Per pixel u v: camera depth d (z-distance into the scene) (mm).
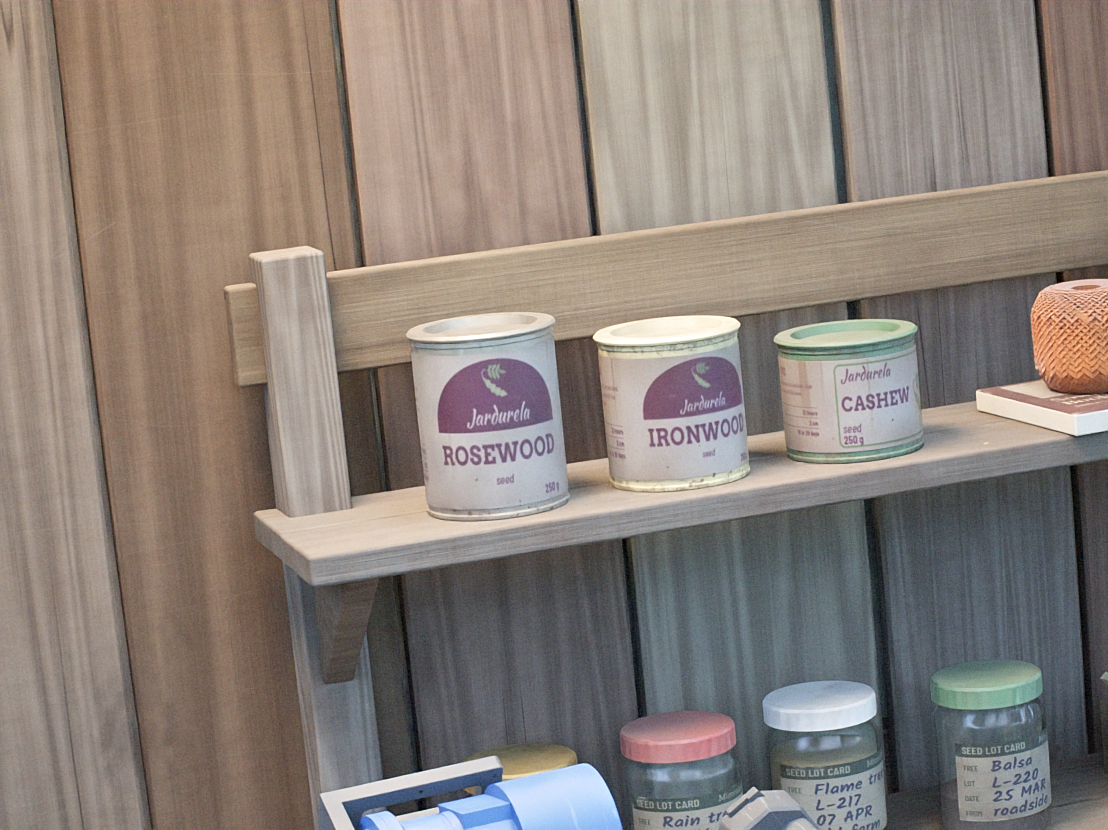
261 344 2260
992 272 2417
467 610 2376
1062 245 2431
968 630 2499
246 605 2327
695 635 2432
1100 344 2322
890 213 2386
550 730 2408
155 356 2283
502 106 2333
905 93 2424
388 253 2323
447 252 2336
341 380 2326
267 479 2319
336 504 2268
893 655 2483
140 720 2317
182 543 2307
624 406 2225
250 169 2286
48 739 2296
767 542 2439
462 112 2325
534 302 2315
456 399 2175
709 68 2376
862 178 2423
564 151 2351
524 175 2345
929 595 2485
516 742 2401
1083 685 2537
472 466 2180
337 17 2302
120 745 2313
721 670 2442
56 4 2230
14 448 2261
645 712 2436
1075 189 2428
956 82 2435
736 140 2389
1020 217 2418
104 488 2344
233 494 2314
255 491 2318
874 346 2247
